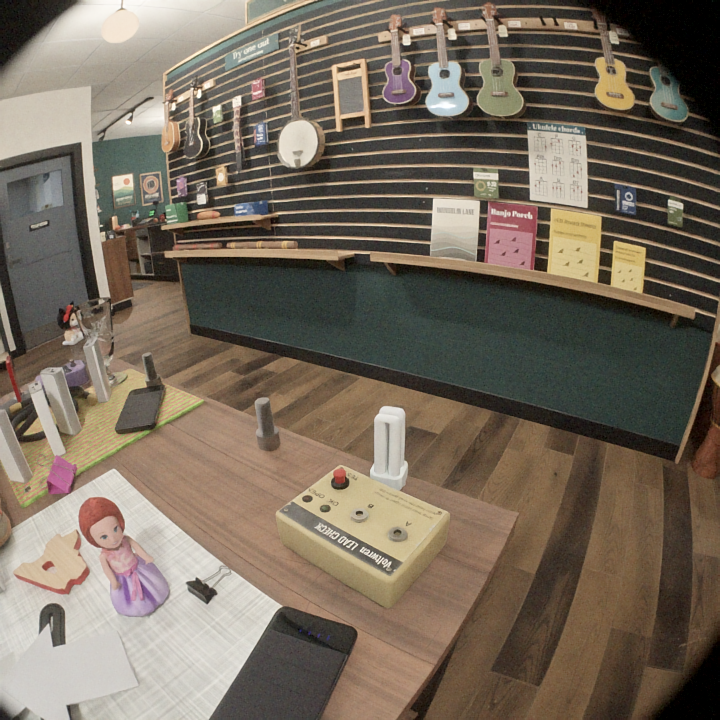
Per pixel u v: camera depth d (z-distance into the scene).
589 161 1.245
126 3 1.623
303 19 1.627
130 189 6.908
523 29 1.089
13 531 0.372
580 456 1.614
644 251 1.242
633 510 1.257
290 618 0.290
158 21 2.103
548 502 1.396
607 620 0.880
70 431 0.567
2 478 0.469
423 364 2.198
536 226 1.504
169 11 1.978
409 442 1.844
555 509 1.356
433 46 1.373
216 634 0.287
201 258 2.962
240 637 0.285
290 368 2.647
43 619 0.268
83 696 0.200
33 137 2.827
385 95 1.545
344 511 0.359
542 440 1.758
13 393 0.750
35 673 0.204
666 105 0.831
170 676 0.245
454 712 0.748
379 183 1.889
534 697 0.732
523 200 1.509
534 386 1.845
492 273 1.651
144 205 7.283
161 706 0.218
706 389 1.483
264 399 0.516
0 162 2.615
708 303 1.125
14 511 0.408
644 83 0.900
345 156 1.927
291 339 2.737
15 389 0.666
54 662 0.223
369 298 2.240
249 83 2.053
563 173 1.340
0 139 2.509
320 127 1.851
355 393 2.294
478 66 1.315
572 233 1.416
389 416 0.389
